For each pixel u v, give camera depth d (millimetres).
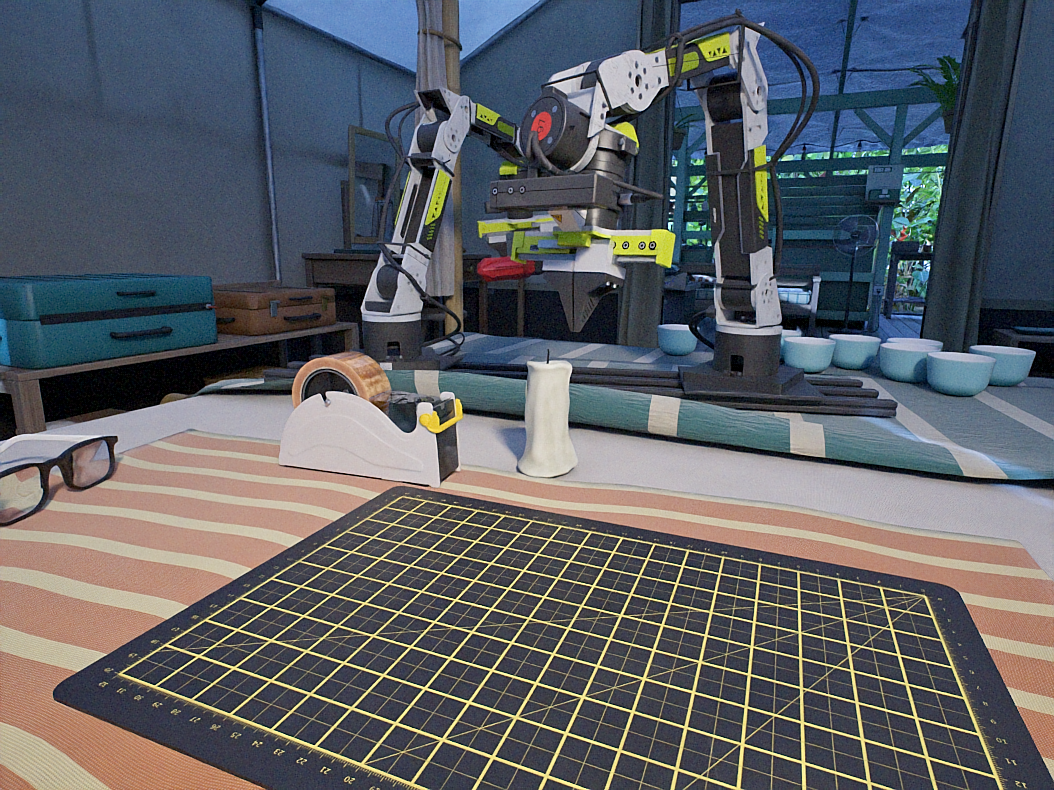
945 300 2870
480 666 331
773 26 5033
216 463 639
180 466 629
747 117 768
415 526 495
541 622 370
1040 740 291
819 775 266
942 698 314
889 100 5899
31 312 1565
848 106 6039
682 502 554
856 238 5938
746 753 277
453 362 1047
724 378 880
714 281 6488
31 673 327
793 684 321
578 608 385
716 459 679
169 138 2373
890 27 4970
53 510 524
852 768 270
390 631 360
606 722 293
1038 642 364
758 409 879
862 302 6388
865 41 5271
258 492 565
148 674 323
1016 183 2844
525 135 590
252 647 345
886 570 443
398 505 535
